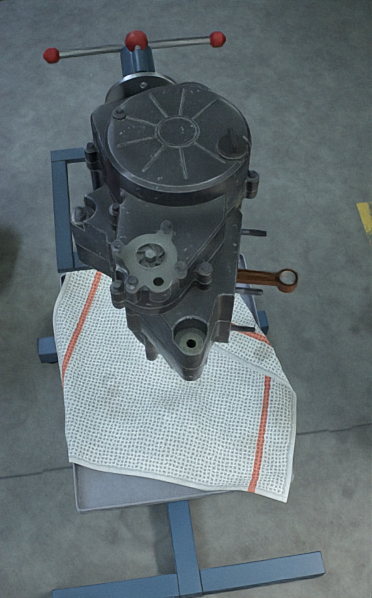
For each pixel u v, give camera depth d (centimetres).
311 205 207.5
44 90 231.6
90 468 115.8
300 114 226.5
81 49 101.0
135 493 113.7
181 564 150.1
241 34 246.6
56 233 90.4
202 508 162.4
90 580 154.0
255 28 248.4
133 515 161.5
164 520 160.9
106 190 81.0
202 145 73.8
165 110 76.4
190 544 152.2
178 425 117.2
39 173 213.2
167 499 111.4
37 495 163.6
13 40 244.9
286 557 150.9
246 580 148.4
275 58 240.3
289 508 162.5
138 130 74.8
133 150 73.3
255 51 242.0
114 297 70.8
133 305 71.7
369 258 198.1
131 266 69.1
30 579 153.9
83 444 116.3
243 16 251.9
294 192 209.9
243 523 160.7
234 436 118.3
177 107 76.6
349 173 213.9
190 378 78.1
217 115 76.0
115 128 75.0
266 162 215.8
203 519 161.1
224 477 114.8
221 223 72.2
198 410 118.8
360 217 205.4
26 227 202.8
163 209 72.9
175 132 74.7
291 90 232.2
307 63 239.1
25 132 221.9
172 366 79.5
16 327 186.2
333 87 233.2
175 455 115.8
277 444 116.4
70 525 160.1
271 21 250.6
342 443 170.5
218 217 72.4
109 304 130.8
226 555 157.0
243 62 239.0
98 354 126.0
